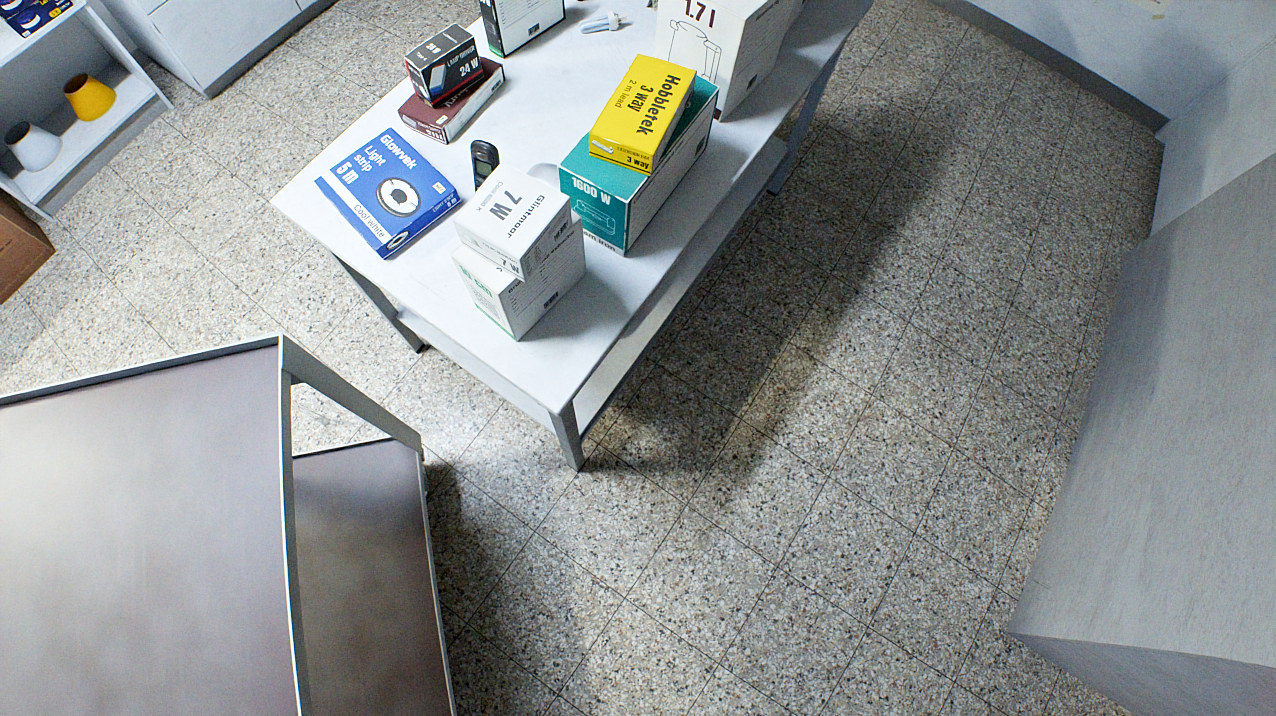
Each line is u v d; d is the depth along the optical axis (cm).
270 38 213.8
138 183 190.4
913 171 195.4
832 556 144.9
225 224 182.8
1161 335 141.5
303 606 119.6
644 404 160.6
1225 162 154.6
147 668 60.0
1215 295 126.2
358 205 90.5
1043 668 132.0
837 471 153.8
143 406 73.5
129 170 193.0
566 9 115.3
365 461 133.1
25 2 140.8
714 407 160.6
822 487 152.0
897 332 170.5
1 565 63.6
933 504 150.1
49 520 66.4
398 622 119.2
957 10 231.0
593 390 137.2
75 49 186.4
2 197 176.1
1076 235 187.0
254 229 182.0
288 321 168.9
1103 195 195.1
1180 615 88.9
